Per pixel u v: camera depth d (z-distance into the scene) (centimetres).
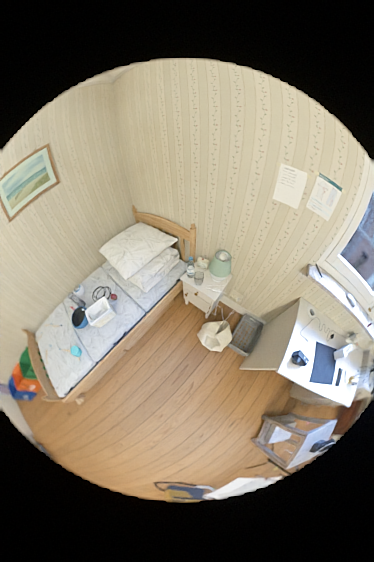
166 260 116.3
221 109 26.4
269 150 34.0
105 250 110.1
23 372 52.4
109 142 67.8
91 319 92.8
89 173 77.2
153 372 112.5
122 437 61.3
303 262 61.1
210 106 26.8
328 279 50.1
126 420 76.9
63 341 86.4
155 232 116.9
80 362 77.4
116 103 31.5
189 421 80.0
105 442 50.7
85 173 74.2
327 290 47.0
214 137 43.8
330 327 56.5
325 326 58.1
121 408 85.4
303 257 59.4
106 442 51.1
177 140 55.3
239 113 24.5
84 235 111.2
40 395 62.4
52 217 72.5
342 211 25.8
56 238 85.9
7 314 50.8
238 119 28.1
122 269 95.3
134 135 62.9
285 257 69.3
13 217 36.2
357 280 34.4
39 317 93.5
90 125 39.8
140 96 25.9
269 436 43.8
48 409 53.3
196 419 81.1
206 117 34.4
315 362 45.8
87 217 103.6
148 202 120.3
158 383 105.6
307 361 43.8
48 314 104.8
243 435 61.4
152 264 112.7
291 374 46.6
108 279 128.4
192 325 142.1
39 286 86.1
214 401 92.2
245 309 135.6
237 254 96.8
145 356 122.5
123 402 90.2
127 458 39.8
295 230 54.1
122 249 101.9
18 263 57.2
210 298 101.6
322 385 34.2
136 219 147.3
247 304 128.6
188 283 109.4
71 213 87.0
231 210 74.9
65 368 71.3
